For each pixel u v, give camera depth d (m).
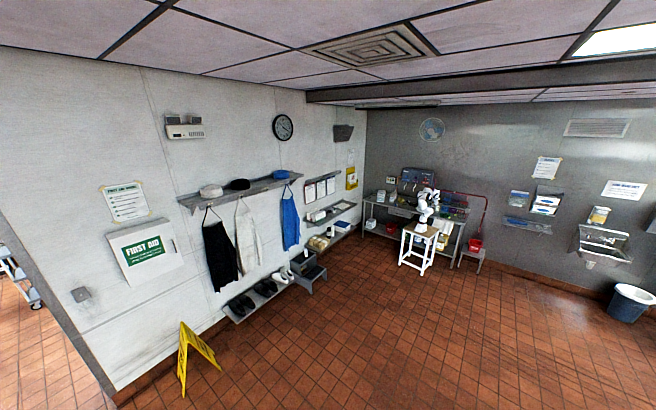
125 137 1.576
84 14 0.797
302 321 2.744
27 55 1.190
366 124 4.292
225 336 2.554
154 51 1.224
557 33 0.975
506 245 3.504
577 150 2.727
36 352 2.378
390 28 0.902
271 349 2.408
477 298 3.097
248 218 2.496
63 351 2.388
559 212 3.004
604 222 2.778
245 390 2.043
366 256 4.053
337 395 2.005
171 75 1.704
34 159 1.285
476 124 3.256
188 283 2.186
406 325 2.690
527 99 2.509
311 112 3.013
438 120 3.537
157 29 0.928
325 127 3.323
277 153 2.705
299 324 2.703
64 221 1.434
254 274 2.857
